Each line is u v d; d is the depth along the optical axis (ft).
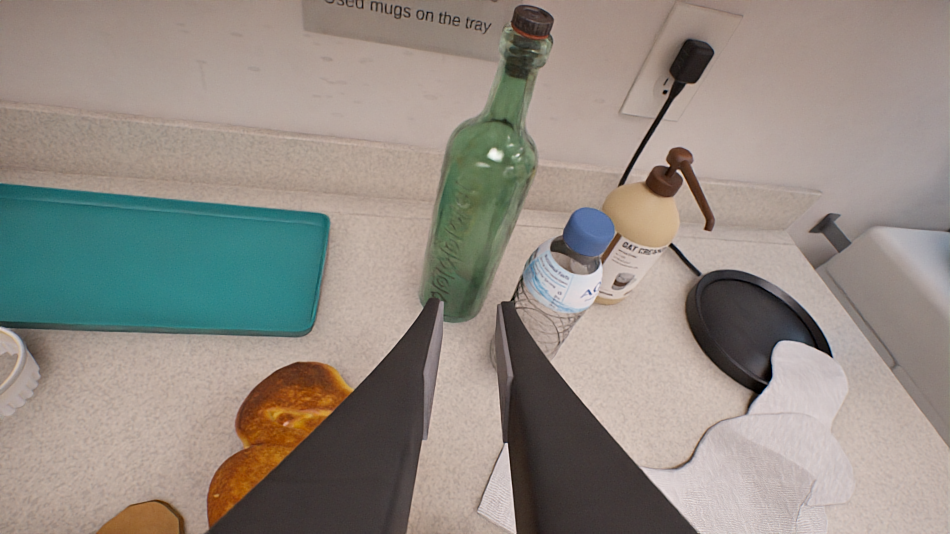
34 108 1.439
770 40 1.616
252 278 1.509
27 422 1.122
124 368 1.253
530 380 0.295
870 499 1.515
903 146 2.122
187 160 1.646
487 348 1.556
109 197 1.547
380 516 0.184
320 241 1.673
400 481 0.212
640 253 1.554
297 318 1.453
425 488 1.229
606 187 2.023
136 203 1.575
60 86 1.432
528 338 0.361
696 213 2.242
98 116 1.481
